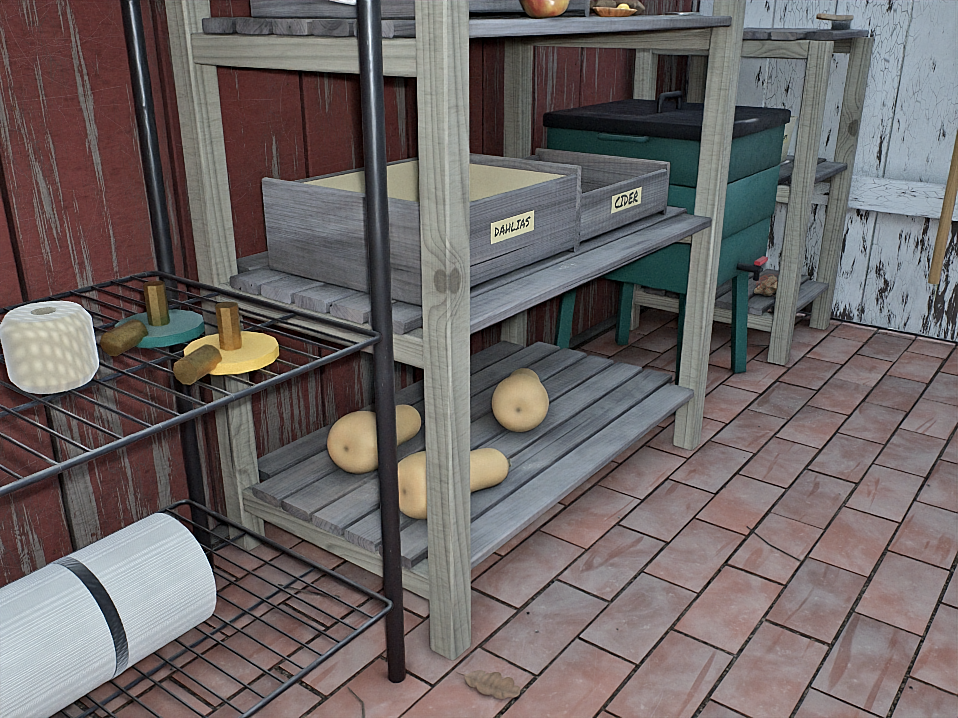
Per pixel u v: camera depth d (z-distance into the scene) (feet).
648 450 6.179
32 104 3.766
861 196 8.082
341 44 3.482
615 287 8.532
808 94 6.867
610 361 6.488
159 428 2.657
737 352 7.399
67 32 3.815
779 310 7.521
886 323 8.415
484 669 4.141
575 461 5.062
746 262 6.790
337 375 5.663
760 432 6.442
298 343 5.330
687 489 5.680
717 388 7.191
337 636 4.353
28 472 4.124
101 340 3.148
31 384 2.827
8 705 2.935
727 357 7.820
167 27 4.185
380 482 3.681
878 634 4.372
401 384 6.211
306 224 4.190
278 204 4.268
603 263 4.574
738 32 5.212
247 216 4.811
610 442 5.283
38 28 3.715
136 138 4.183
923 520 5.345
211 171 4.264
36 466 4.149
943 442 6.302
